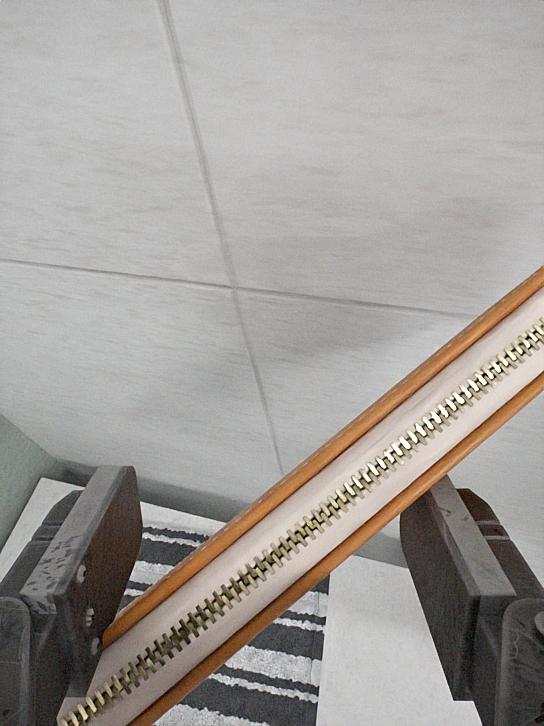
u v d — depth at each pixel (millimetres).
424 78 133
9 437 515
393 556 545
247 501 521
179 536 482
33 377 392
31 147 192
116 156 184
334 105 146
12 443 520
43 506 522
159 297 253
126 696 83
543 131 136
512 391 90
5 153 198
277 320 242
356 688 397
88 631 80
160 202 197
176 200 194
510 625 63
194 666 85
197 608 84
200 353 289
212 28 137
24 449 540
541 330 90
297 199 178
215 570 86
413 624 417
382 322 221
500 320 96
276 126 156
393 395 92
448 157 150
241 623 85
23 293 287
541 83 127
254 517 89
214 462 445
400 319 216
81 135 180
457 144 146
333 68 137
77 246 236
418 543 95
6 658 60
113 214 210
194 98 156
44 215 223
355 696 394
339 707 391
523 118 135
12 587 78
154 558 472
